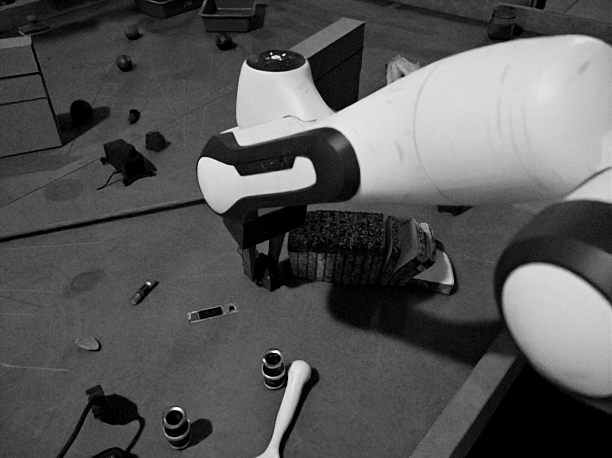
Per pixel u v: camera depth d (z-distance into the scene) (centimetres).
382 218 92.1
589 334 23.5
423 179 38.1
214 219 105.3
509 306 27.5
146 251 98.0
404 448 69.0
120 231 102.4
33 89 116.1
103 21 193.4
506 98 30.7
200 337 82.8
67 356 79.9
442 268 91.8
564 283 24.1
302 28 188.3
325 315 86.3
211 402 74.0
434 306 87.8
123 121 135.9
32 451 68.5
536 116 29.4
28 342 81.9
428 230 91.5
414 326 84.5
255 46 175.2
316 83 112.4
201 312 86.4
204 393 75.1
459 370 78.2
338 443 69.5
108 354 80.2
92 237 101.0
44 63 164.1
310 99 59.9
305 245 88.5
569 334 24.1
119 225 103.8
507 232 102.4
